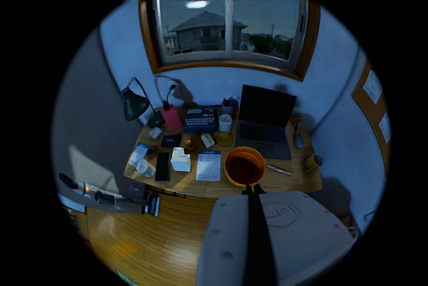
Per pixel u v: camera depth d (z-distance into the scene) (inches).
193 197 38.95
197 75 19.83
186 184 16.46
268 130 21.95
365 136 7.06
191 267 19.88
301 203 2.40
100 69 9.80
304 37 9.25
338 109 16.67
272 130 21.97
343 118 15.08
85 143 10.72
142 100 12.00
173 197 38.40
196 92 23.81
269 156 18.67
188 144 18.20
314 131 29.42
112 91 17.83
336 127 18.36
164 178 16.46
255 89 18.09
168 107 18.44
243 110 21.55
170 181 16.60
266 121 22.31
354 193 7.83
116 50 9.40
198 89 23.05
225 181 16.86
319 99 19.12
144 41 10.60
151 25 8.88
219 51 17.37
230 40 14.88
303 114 25.13
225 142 20.37
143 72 17.61
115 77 16.23
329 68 10.79
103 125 17.14
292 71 17.99
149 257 18.82
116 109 21.45
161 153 19.13
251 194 3.79
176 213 34.66
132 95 10.50
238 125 22.67
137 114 11.63
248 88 18.22
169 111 18.89
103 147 17.61
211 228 1.99
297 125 23.28
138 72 17.26
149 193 38.20
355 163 10.15
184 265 20.14
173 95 24.22
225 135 21.24
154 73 18.13
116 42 7.38
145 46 11.74
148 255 19.46
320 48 7.55
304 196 2.88
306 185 15.42
